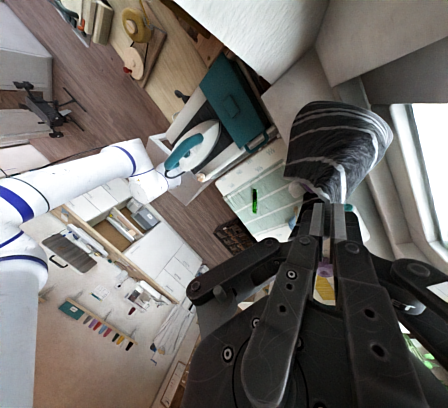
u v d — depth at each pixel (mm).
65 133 2351
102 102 1761
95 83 1652
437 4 64
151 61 652
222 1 73
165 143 1762
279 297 55
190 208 2266
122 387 1981
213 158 552
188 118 505
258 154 573
